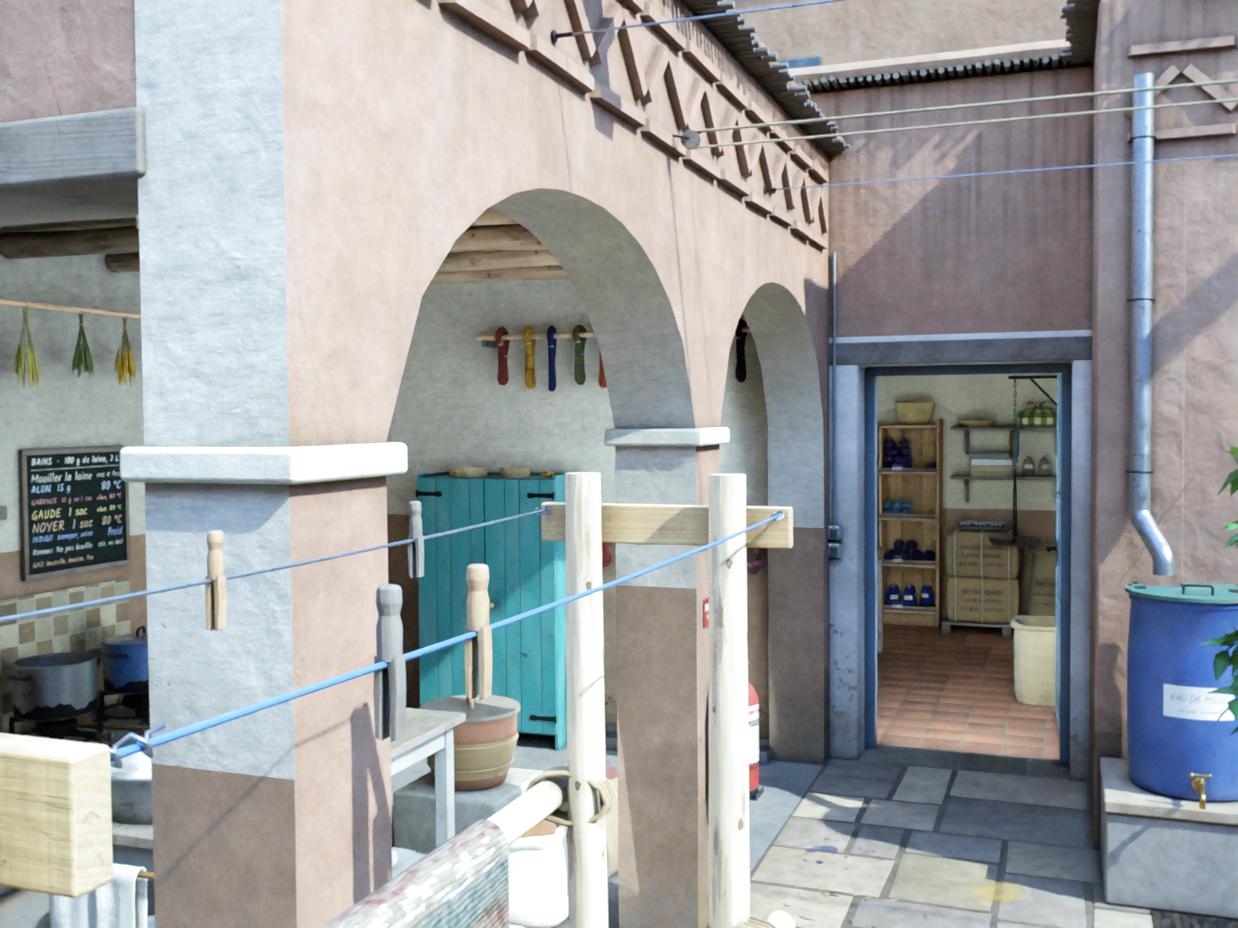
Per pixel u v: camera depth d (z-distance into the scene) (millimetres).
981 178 6104
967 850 5086
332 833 2092
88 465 5873
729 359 6598
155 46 2033
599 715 1840
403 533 7351
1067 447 6232
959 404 10573
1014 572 9906
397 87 2281
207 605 1157
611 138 3349
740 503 1747
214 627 1164
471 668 858
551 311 6956
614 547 6874
